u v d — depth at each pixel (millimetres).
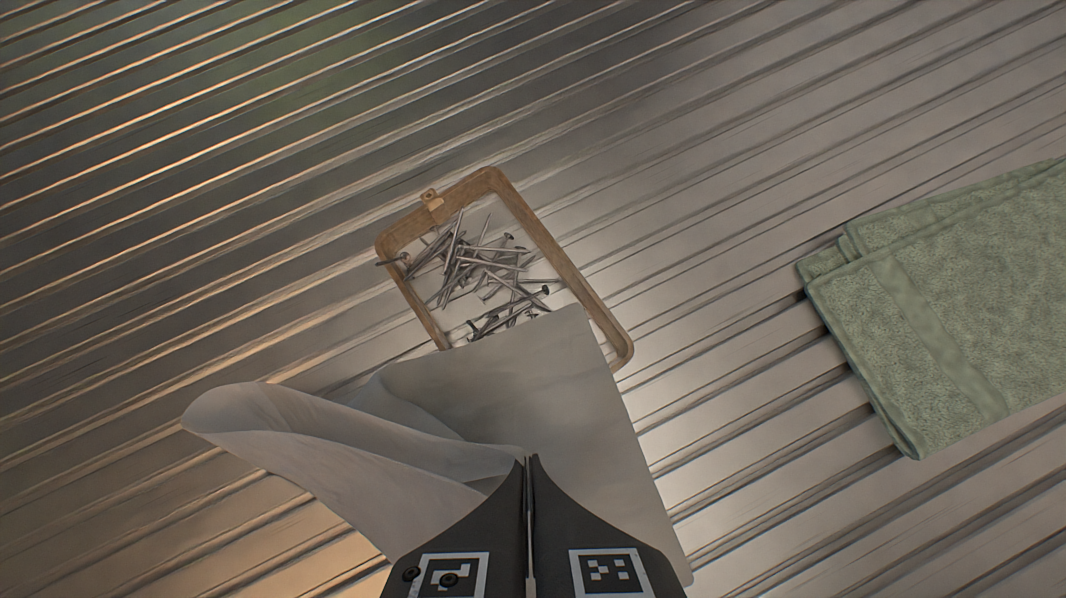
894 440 320
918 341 323
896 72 396
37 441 346
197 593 315
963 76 393
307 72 421
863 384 330
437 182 389
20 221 394
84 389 367
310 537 322
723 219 369
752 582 314
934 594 298
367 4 438
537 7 430
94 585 319
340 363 352
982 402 305
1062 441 318
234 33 436
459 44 426
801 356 339
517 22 434
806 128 399
